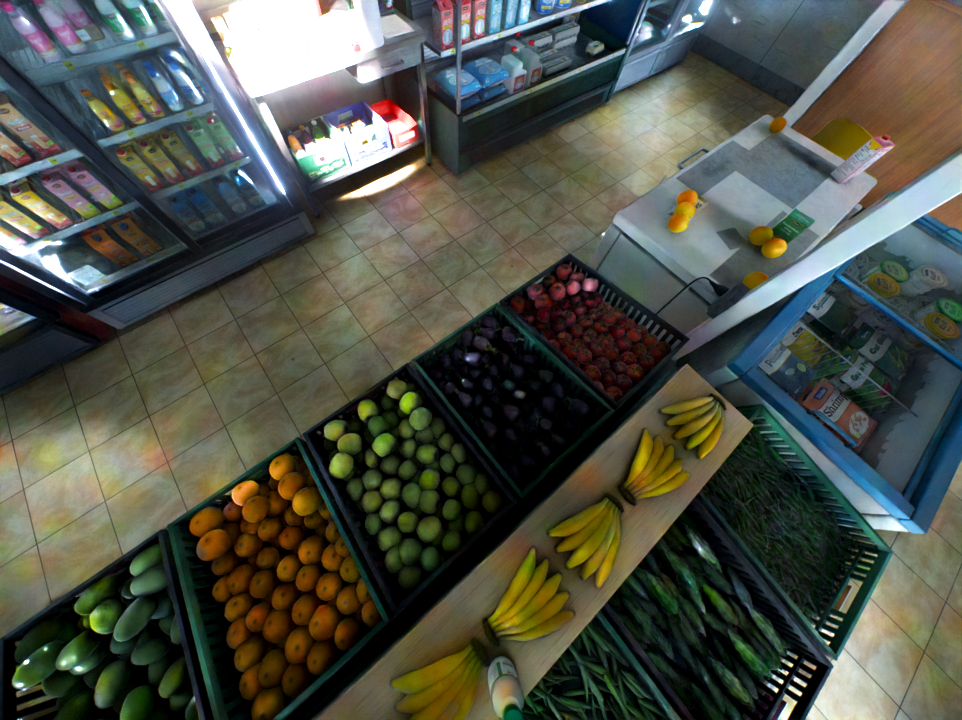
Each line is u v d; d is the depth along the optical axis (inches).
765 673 31.94
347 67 75.28
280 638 31.34
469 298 85.41
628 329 47.98
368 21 65.94
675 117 124.83
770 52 129.44
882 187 97.94
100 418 68.08
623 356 45.36
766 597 34.43
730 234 52.61
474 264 90.10
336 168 90.41
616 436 33.29
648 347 46.94
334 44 69.90
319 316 80.89
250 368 74.41
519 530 29.30
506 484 38.01
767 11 123.91
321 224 93.17
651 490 29.97
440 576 36.34
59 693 29.56
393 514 36.21
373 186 100.56
